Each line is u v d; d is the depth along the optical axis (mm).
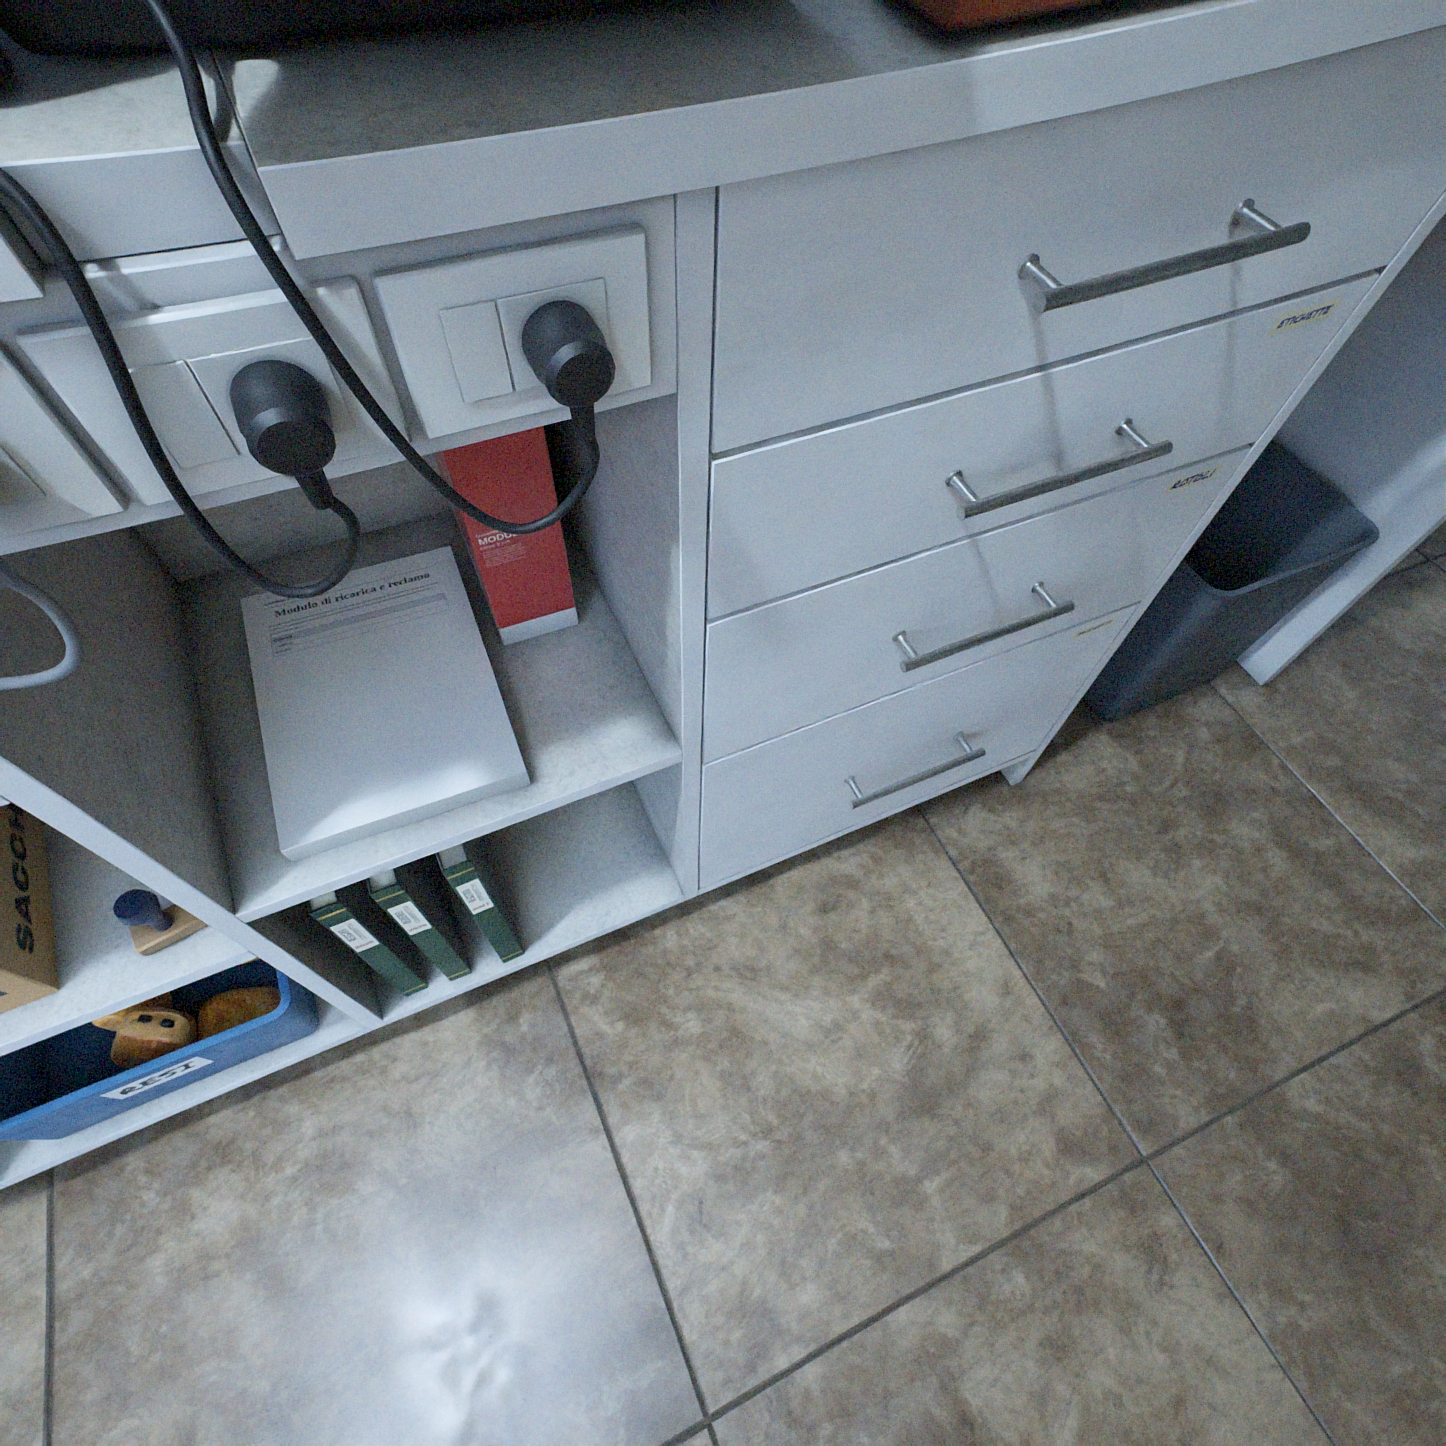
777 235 396
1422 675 1507
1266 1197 1052
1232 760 1393
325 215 303
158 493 362
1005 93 377
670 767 863
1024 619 781
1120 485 723
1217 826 1326
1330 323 660
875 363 488
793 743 863
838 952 1191
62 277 298
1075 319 531
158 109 301
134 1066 931
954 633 817
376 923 877
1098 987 1181
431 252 338
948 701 949
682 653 645
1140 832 1314
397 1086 1073
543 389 400
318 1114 1052
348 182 298
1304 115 480
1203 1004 1175
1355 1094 1122
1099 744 1399
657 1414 913
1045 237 467
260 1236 983
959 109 373
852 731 902
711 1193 1024
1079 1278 996
